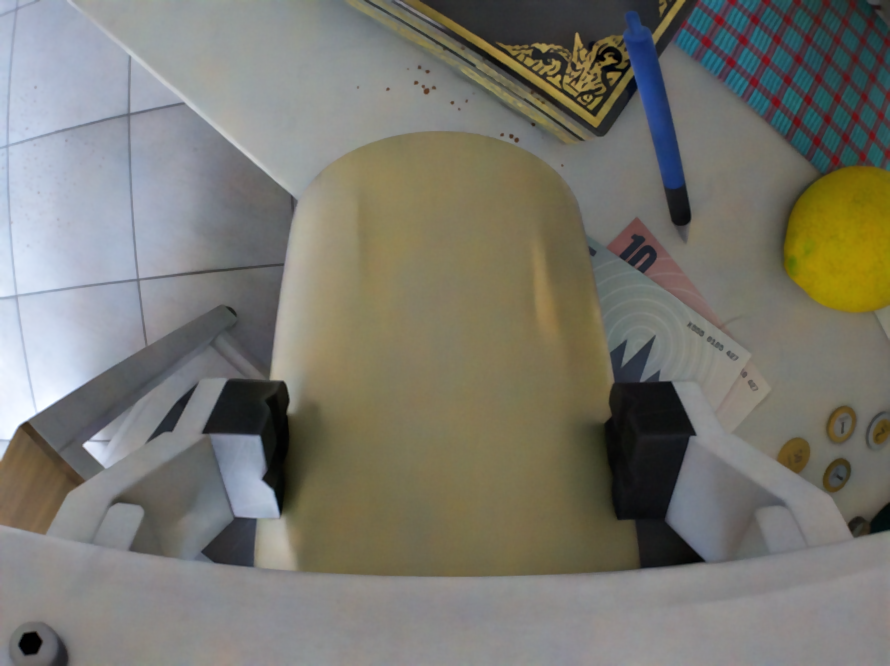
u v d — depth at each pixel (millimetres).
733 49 280
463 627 51
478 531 87
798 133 291
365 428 96
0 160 936
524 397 100
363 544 87
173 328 1034
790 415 327
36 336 1014
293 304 122
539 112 251
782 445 331
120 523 68
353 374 102
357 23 270
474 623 51
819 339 319
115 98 940
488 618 52
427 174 123
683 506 92
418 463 92
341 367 104
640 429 90
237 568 57
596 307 129
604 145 290
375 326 106
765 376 321
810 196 263
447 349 102
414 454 93
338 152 283
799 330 317
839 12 277
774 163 297
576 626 51
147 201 985
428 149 127
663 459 91
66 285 1001
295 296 123
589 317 122
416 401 97
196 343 813
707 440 87
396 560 84
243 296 1033
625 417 99
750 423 326
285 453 103
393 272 111
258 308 1039
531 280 114
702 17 275
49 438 429
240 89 272
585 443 102
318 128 279
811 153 294
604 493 100
